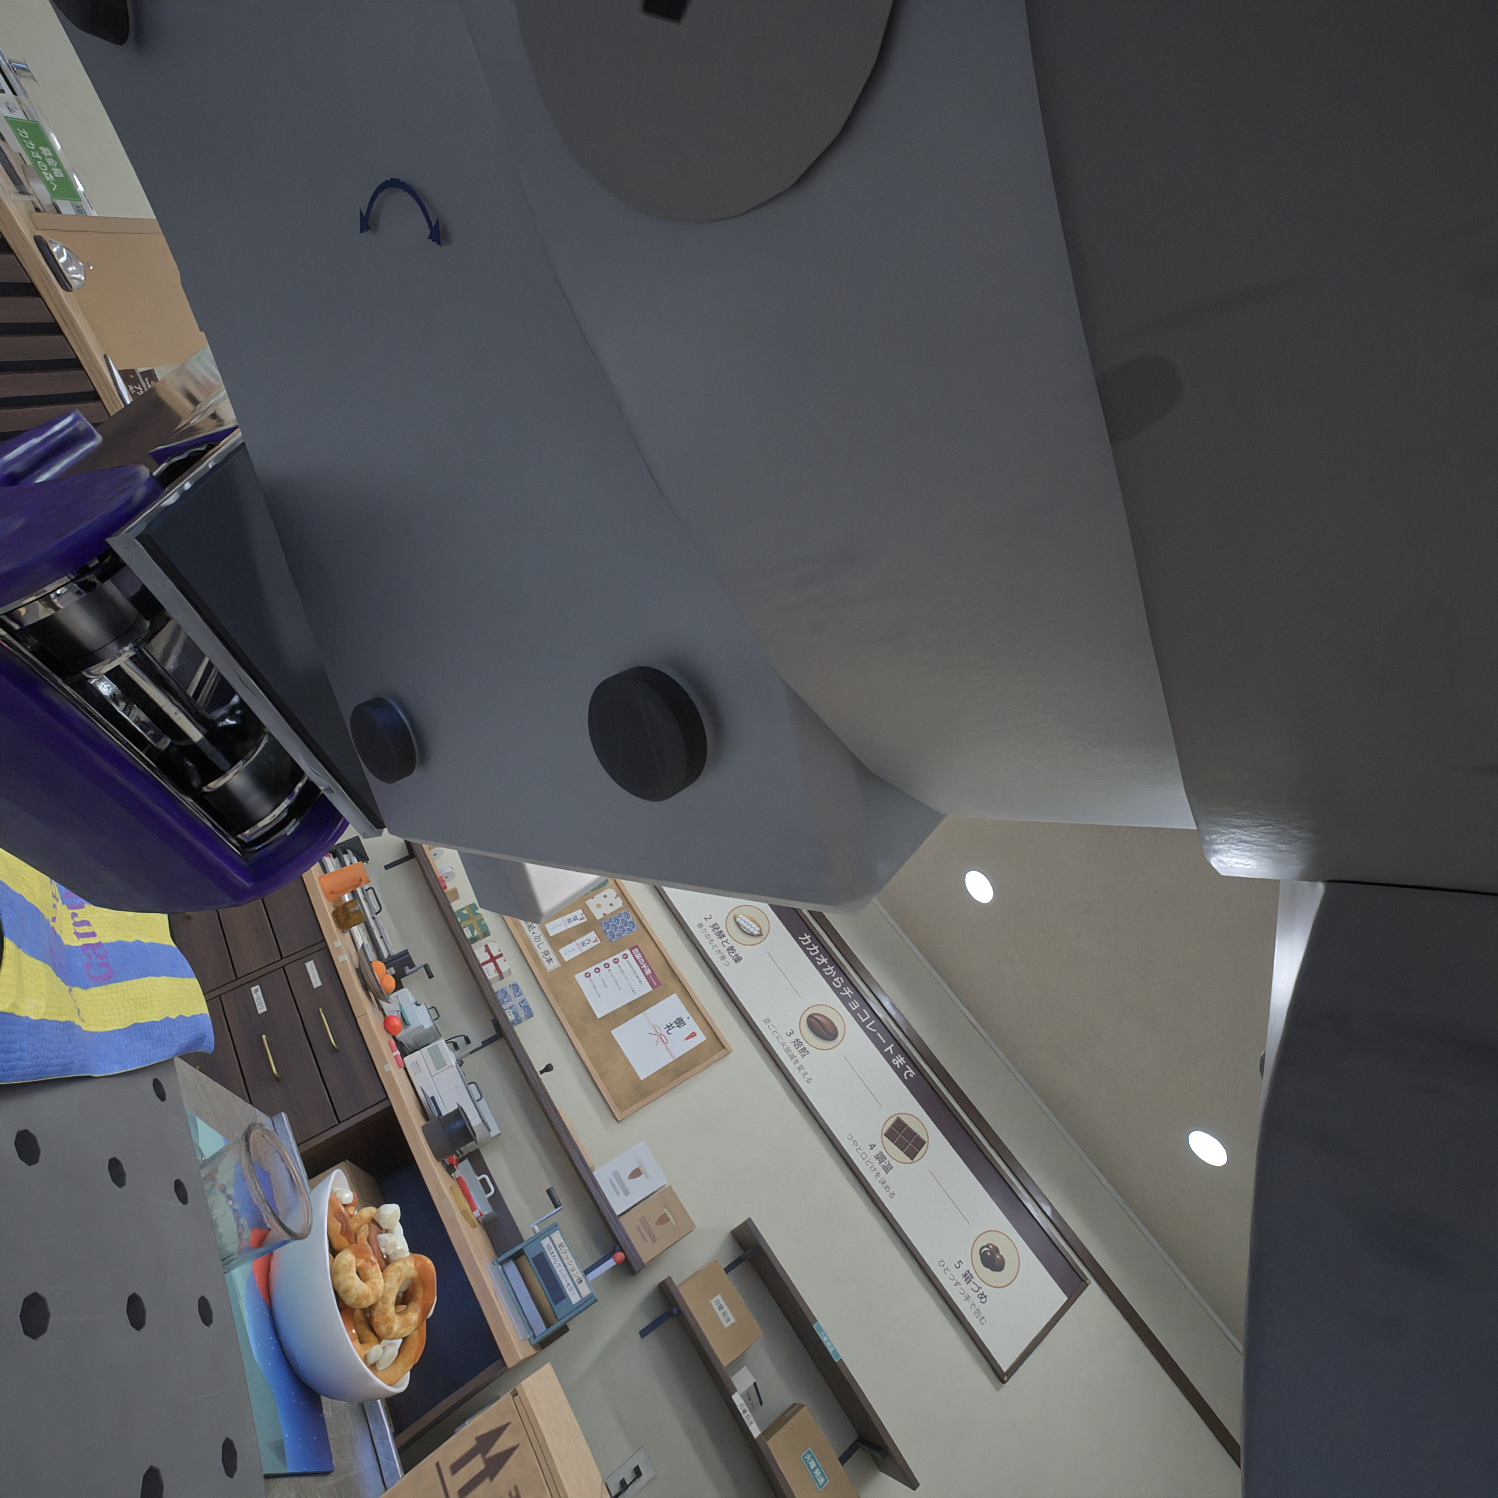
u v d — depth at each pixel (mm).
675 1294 1933
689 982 2841
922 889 2903
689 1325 1912
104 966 307
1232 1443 2130
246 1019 1888
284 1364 572
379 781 56
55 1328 204
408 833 56
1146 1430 2125
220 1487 245
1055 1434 2083
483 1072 2494
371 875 2872
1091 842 2128
